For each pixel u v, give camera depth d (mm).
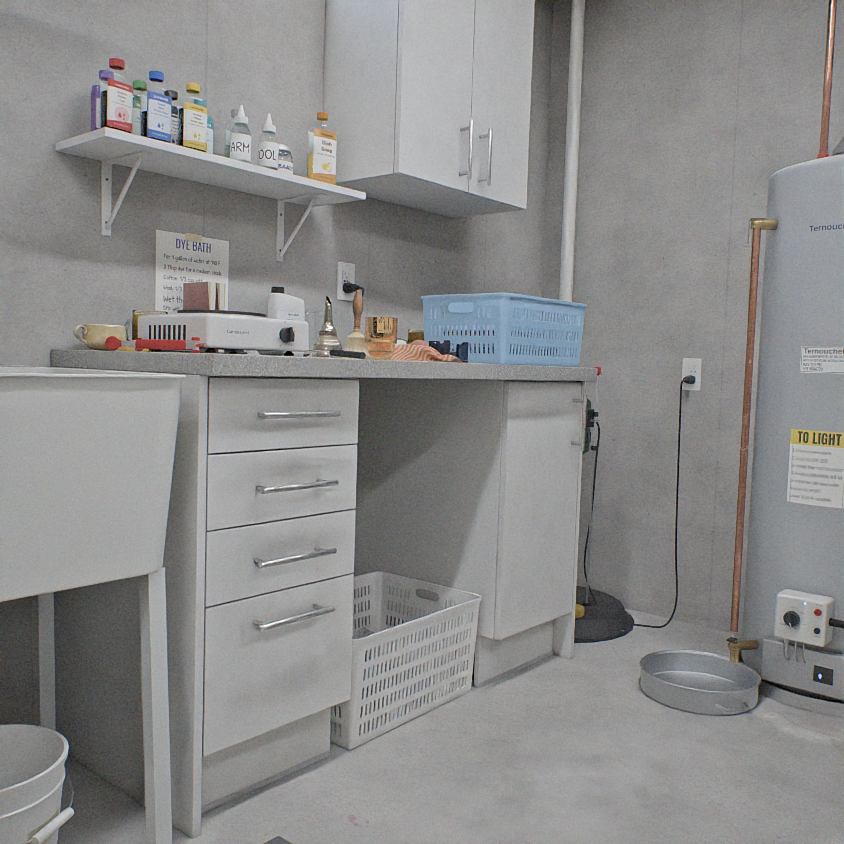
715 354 2925
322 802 1705
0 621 1835
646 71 3064
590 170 3225
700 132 2938
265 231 2312
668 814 1702
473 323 2280
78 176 1902
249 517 1611
